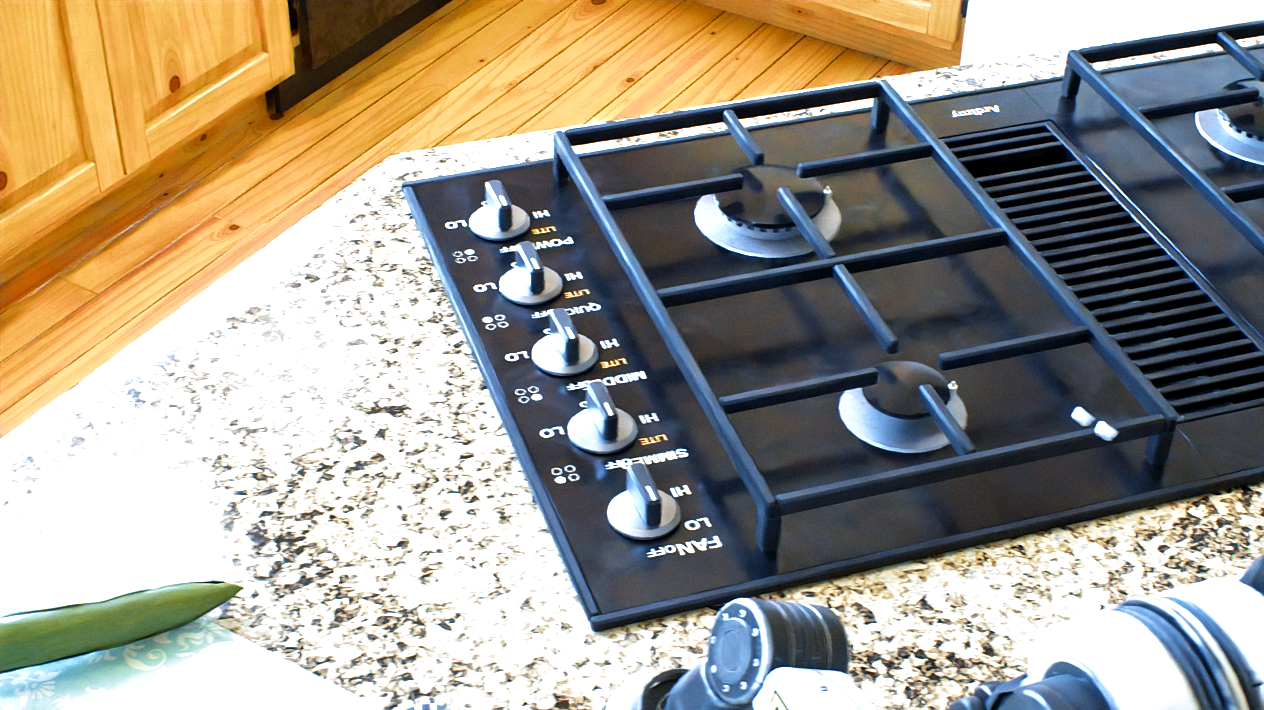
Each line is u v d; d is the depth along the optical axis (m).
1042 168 1.637
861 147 1.659
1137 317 1.471
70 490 1.313
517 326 1.452
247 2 3.186
